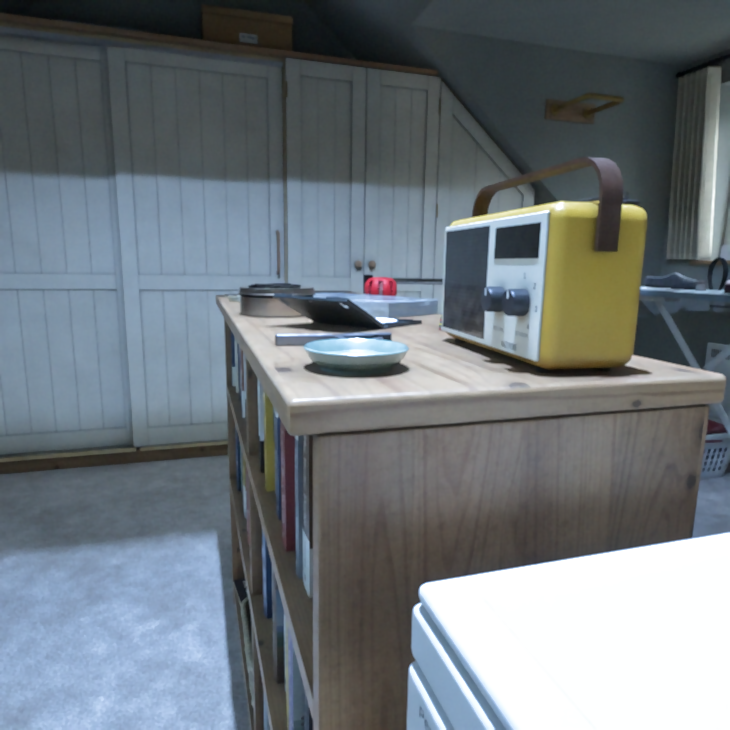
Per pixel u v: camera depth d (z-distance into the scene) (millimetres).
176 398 2755
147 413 2727
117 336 2648
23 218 2446
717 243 3160
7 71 2332
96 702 1273
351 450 377
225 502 2334
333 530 384
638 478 459
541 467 428
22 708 1253
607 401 435
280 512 722
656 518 474
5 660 1401
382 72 2731
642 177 3223
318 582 389
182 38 2439
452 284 611
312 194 2745
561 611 313
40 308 2530
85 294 2574
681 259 3244
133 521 2152
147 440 2743
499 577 347
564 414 426
